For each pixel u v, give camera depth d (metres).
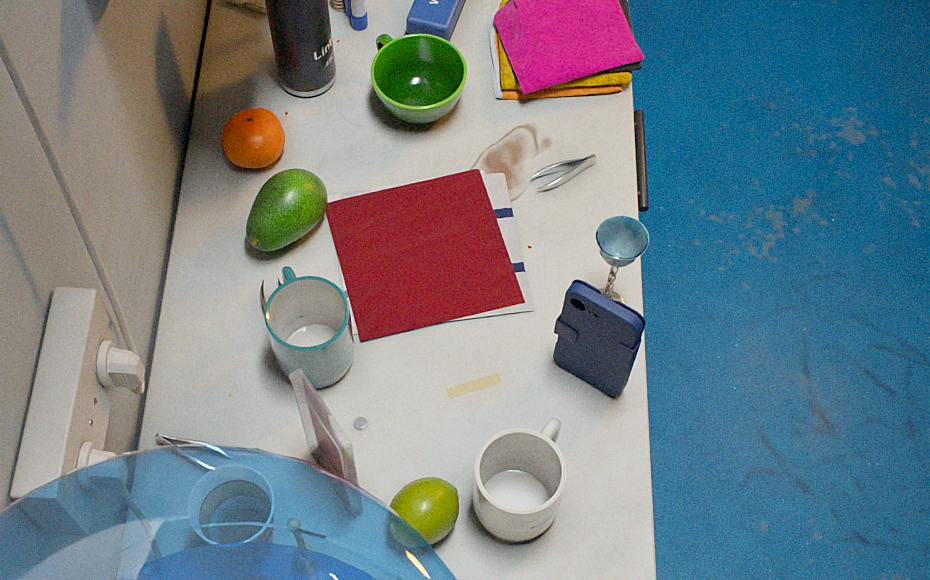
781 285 2.069
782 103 2.252
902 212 2.133
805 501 1.887
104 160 1.018
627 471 1.109
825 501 1.886
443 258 1.216
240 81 1.334
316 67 1.280
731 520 1.875
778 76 2.282
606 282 1.204
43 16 0.861
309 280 1.108
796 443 1.933
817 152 2.198
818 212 2.137
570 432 1.129
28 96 0.732
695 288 2.071
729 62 2.301
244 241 1.236
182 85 1.290
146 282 1.168
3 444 0.811
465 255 1.217
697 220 2.135
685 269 2.089
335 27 1.368
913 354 2.002
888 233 2.114
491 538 1.082
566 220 1.239
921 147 2.198
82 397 0.867
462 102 1.314
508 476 1.102
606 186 1.258
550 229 1.234
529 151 1.281
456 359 1.167
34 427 0.841
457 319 1.184
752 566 1.840
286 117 1.310
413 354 1.171
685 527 1.871
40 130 0.757
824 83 2.272
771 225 2.127
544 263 1.216
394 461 1.119
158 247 1.210
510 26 1.327
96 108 0.991
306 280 1.108
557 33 1.307
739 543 1.857
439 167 1.274
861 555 1.844
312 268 1.219
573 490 1.102
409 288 1.200
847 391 1.973
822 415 1.954
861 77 2.277
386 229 1.234
